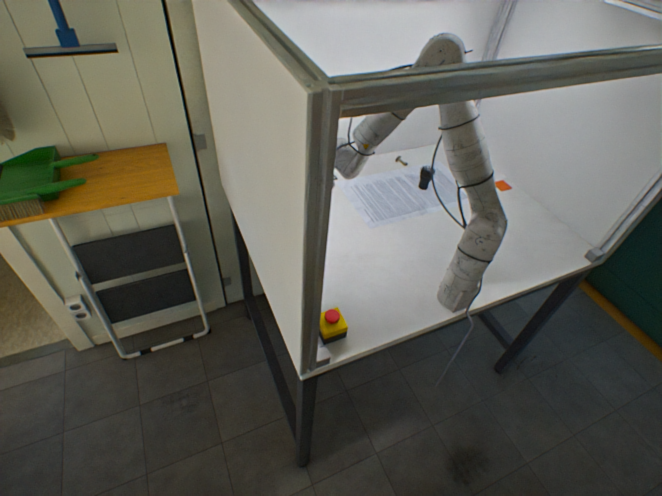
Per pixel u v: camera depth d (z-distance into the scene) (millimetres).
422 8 1327
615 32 1157
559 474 1654
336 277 1185
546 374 1988
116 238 1495
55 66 1080
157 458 1574
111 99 1195
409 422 1758
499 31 1481
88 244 1462
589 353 2099
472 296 1100
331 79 470
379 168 1632
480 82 538
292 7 1152
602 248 1325
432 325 1091
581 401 1898
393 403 1815
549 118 1420
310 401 1124
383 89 478
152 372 1826
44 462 1531
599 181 1309
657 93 1098
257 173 803
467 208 1485
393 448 1674
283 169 610
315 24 1214
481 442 1722
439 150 1778
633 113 1166
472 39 1502
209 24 886
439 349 2041
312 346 871
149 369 1835
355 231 1340
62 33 995
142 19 1089
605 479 1655
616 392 1948
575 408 1870
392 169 1635
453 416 1794
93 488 1484
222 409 1732
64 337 1916
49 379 1764
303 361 903
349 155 934
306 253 635
